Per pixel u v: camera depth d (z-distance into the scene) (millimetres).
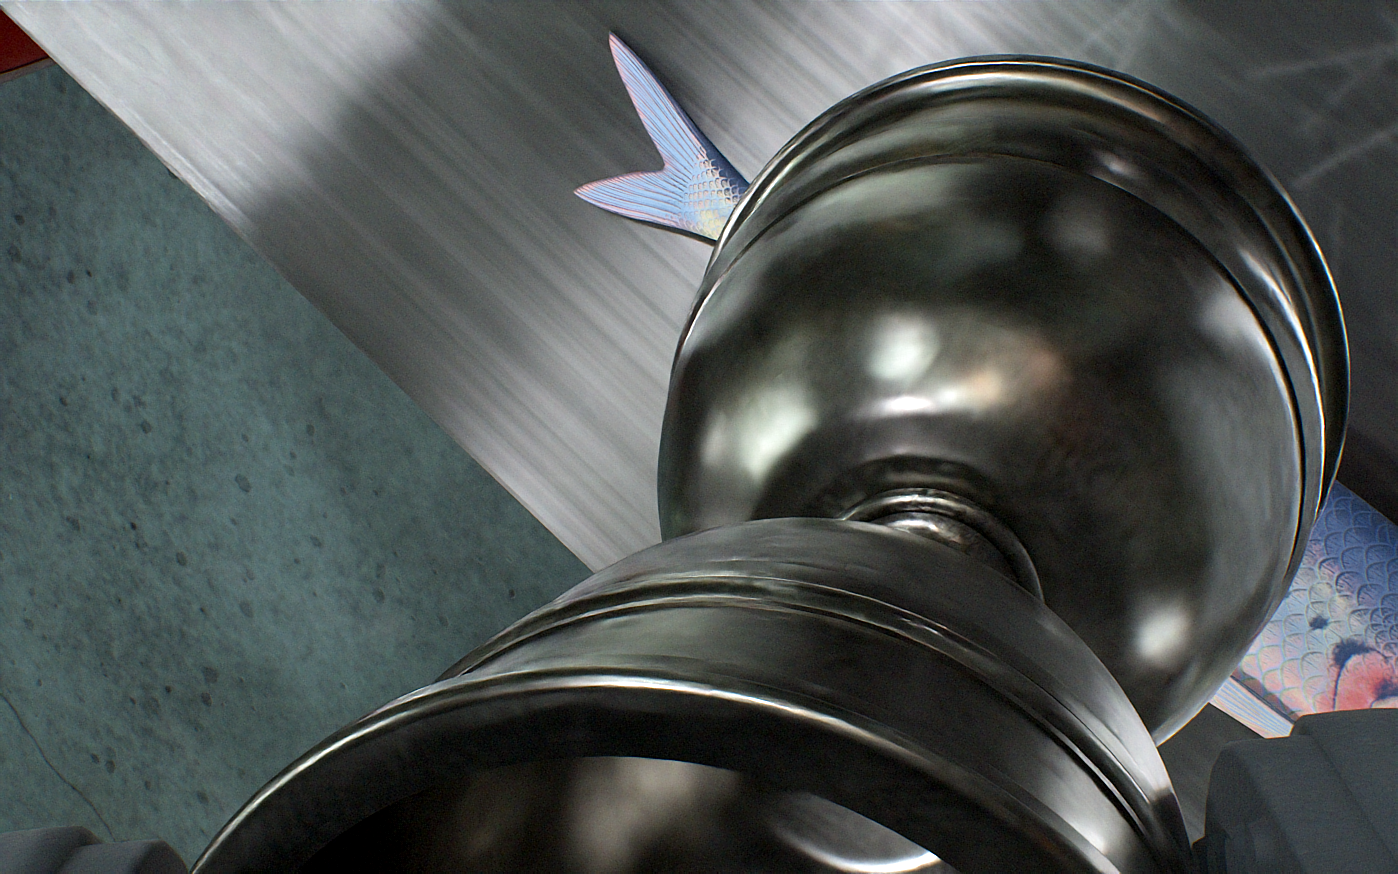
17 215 1801
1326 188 455
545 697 87
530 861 124
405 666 1740
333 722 1806
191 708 1895
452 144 572
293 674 1812
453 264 585
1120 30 467
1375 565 446
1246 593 150
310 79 589
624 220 551
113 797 1995
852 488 144
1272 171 460
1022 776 93
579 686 87
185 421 1778
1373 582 445
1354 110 447
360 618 1748
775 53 513
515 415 591
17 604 1974
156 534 1843
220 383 1742
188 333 1742
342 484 1709
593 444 580
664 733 87
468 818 120
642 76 531
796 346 147
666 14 525
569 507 592
